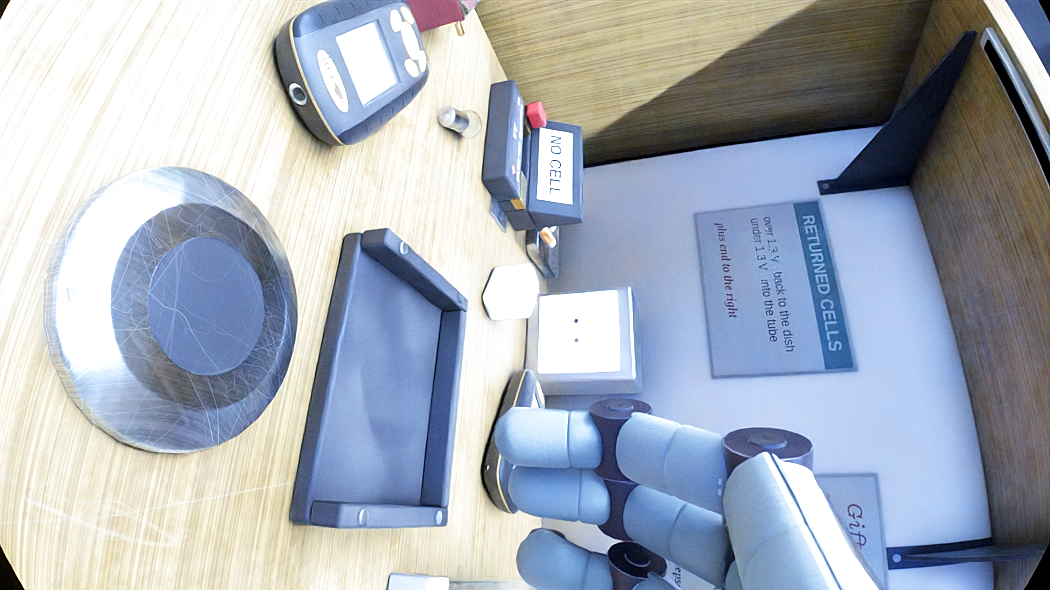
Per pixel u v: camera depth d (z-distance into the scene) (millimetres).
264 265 192
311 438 215
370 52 251
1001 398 381
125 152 151
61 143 130
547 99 611
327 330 236
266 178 212
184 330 156
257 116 209
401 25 278
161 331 148
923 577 395
